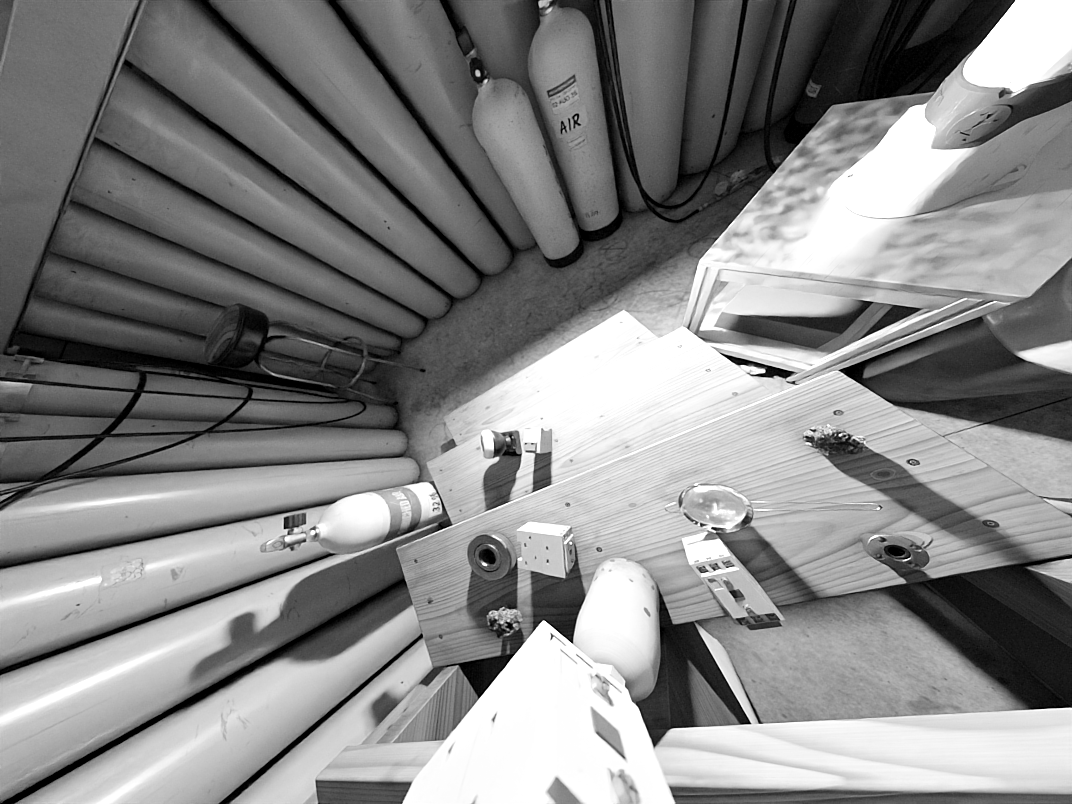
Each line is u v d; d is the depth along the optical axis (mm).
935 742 145
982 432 598
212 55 570
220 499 722
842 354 531
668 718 226
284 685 587
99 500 572
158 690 483
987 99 244
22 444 553
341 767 305
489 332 1342
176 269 880
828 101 773
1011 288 297
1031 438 568
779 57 563
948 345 456
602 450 584
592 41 616
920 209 339
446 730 376
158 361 1252
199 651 535
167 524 648
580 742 63
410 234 1051
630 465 389
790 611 671
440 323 1530
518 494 652
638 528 367
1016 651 481
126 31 502
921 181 314
